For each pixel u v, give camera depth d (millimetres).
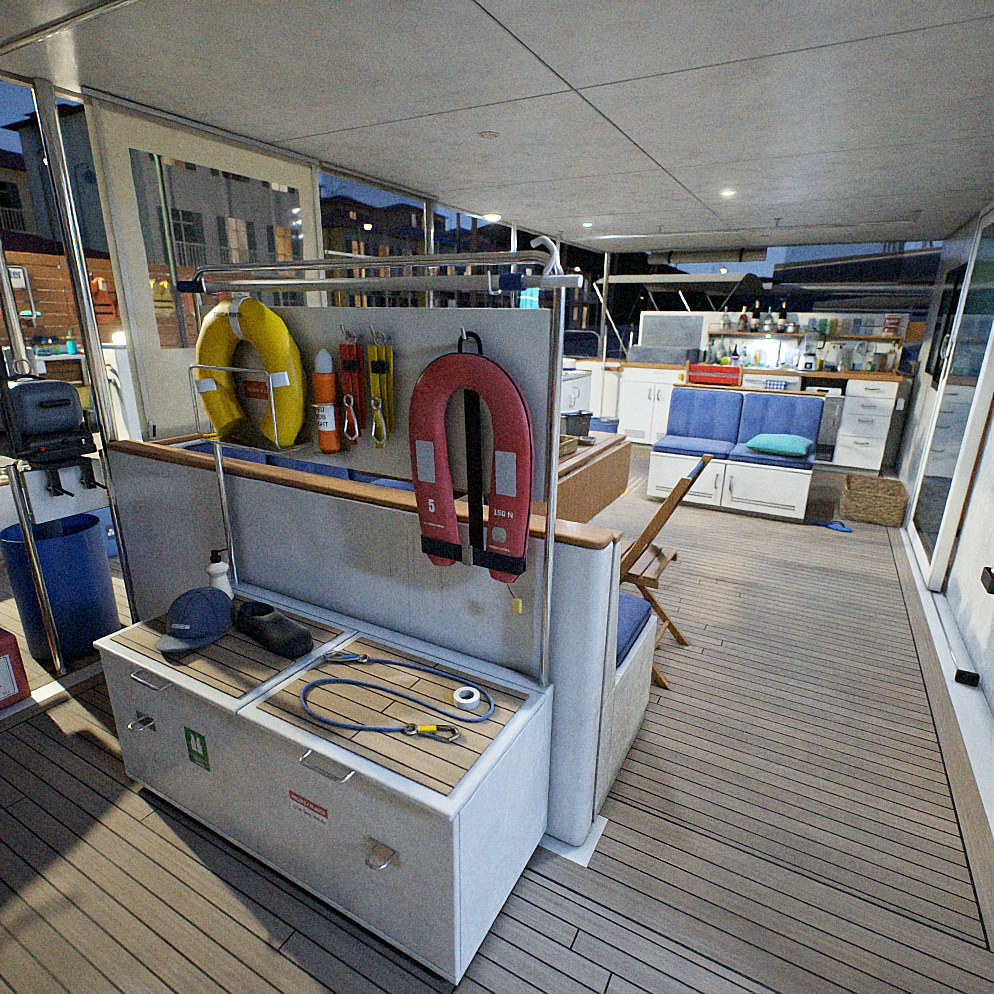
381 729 1286
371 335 1433
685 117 2171
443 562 1449
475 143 2539
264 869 1517
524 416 1221
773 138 2405
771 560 3520
